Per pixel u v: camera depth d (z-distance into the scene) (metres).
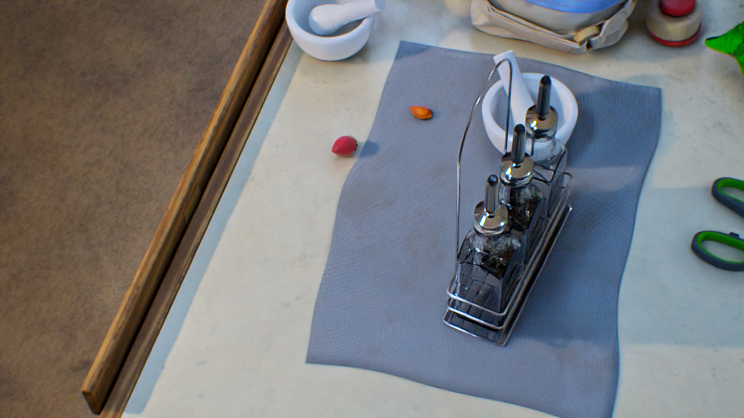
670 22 1.514
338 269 1.397
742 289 1.366
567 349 1.336
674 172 1.449
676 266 1.384
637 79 1.522
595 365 1.324
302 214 1.440
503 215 1.214
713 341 1.335
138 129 2.472
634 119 1.489
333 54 1.525
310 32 1.563
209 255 1.417
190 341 1.361
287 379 1.332
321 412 1.311
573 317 1.355
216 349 1.354
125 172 2.420
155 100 2.509
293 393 1.324
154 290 1.397
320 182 1.463
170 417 1.315
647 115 1.491
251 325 1.368
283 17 1.604
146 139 2.459
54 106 2.511
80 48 2.588
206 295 1.390
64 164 2.435
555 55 1.547
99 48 2.586
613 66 1.534
